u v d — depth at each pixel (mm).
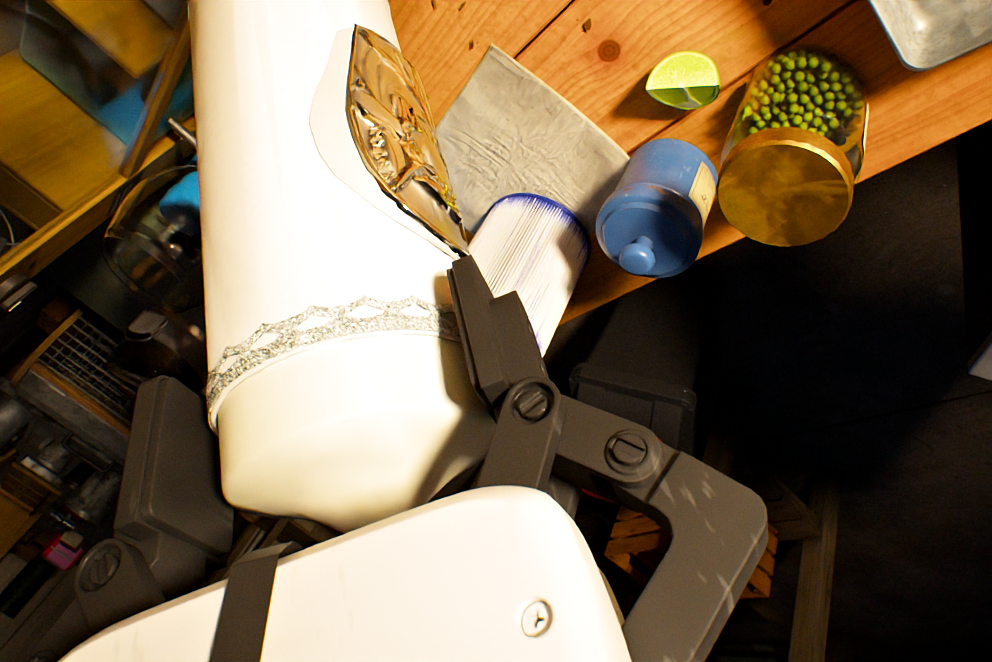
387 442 154
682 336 1564
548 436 133
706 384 2036
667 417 1427
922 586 2318
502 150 597
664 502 127
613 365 1511
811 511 1998
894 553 2251
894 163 473
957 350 1612
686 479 128
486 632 100
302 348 153
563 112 546
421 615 104
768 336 1810
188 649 110
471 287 159
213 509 167
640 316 1629
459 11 522
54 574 3470
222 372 161
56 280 1061
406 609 105
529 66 532
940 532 2088
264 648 106
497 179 622
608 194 584
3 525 2730
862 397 1831
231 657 105
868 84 444
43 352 1269
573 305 701
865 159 479
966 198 811
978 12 384
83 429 1331
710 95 469
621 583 3237
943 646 2526
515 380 150
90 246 937
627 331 1592
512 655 98
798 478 2174
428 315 167
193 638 111
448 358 166
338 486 156
